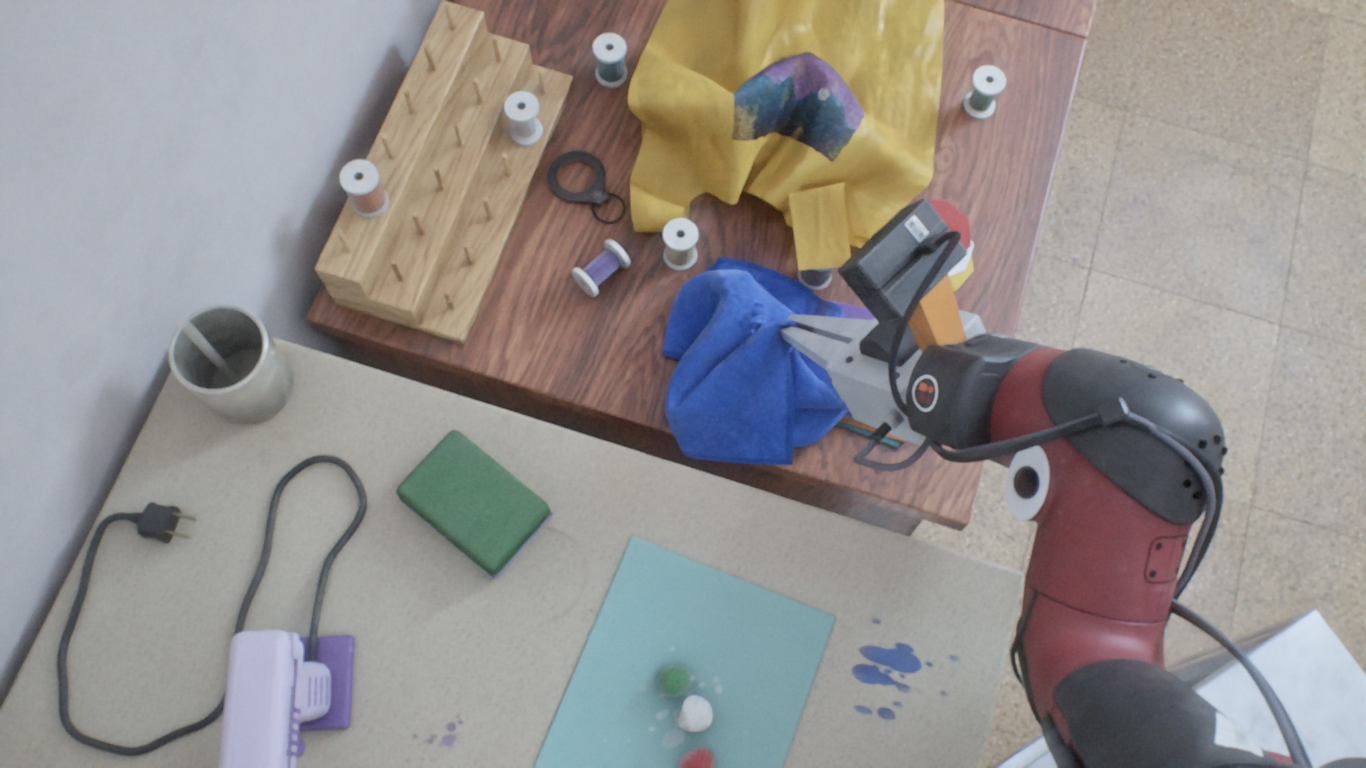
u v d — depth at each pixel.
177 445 0.862
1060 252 1.956
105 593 0.825
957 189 1.141
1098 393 0.709
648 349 1.074
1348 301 1.946
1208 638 1.753
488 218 1.095
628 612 0.833
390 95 1.159
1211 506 0.701
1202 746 0.535
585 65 1.171
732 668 0.823
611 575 0.843
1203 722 0.561
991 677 0.829
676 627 0.830
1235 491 1.830
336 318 1.072
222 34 0.846
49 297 0.746
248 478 0.856
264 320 1.041
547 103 1.141
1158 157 2.023
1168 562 0.710
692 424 1.027
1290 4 2.141
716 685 0.818
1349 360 1.911
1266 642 1.108
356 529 0.844
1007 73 1.187
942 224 0.782
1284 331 1.924
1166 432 0.678
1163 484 0.687
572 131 1.145
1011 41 1.199
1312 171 2.026
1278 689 1.093
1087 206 1.987
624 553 0.847
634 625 0.830
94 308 0.795
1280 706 0.579
